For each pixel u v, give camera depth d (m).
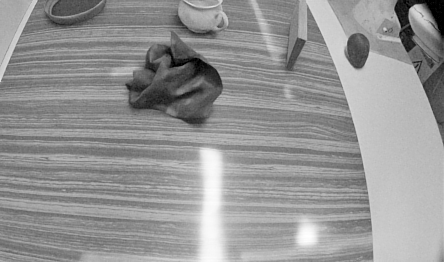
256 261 0.458
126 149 0.565
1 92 0.658
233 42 0.659
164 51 0.584
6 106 0.638
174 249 0.482
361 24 0.665
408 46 1.361
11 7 0.701
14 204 0.538
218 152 0.546
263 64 0.626
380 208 0.459
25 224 0.520
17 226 0.520
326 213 0.475
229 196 0.510
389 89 0.576
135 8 0.737
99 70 0.652
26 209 0.532
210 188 0.520
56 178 0.553
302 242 0.460
